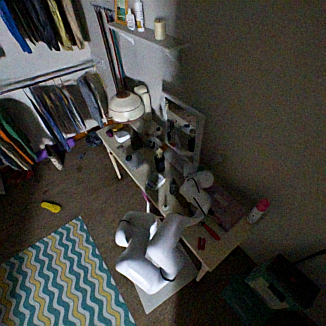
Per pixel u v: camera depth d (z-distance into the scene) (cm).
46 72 210.3
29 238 185.8
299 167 81.4
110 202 208.3
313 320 129.7
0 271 167.3
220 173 132.3
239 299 139.2
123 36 146.4
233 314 139.9
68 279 160.1
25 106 217.6
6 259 174.0
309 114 68.1
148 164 143.5
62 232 187.7
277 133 81.8
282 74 68.7
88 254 172.6
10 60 187.1
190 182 73.4
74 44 191.6
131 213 92.0
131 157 143.9
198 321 138.2
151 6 105.8
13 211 206.7
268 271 102.0
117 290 153.2
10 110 211.3
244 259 163.8
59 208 204.4
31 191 223.4
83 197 214.3
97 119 245.3
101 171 238.8
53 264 168.5
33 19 162.3
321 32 55.3
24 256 174.5
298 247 106.1
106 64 204.6
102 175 234.4
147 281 60.9
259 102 81.4
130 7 121.5
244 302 137.8
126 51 154.3
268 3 62.0
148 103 154.3
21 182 233.2
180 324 137.6
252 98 83.2
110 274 160.9
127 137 162.2
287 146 81.0
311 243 97.1
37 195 219.2
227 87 91.1
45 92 221.3
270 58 69.4
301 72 63.8
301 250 105.4
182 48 102.3
